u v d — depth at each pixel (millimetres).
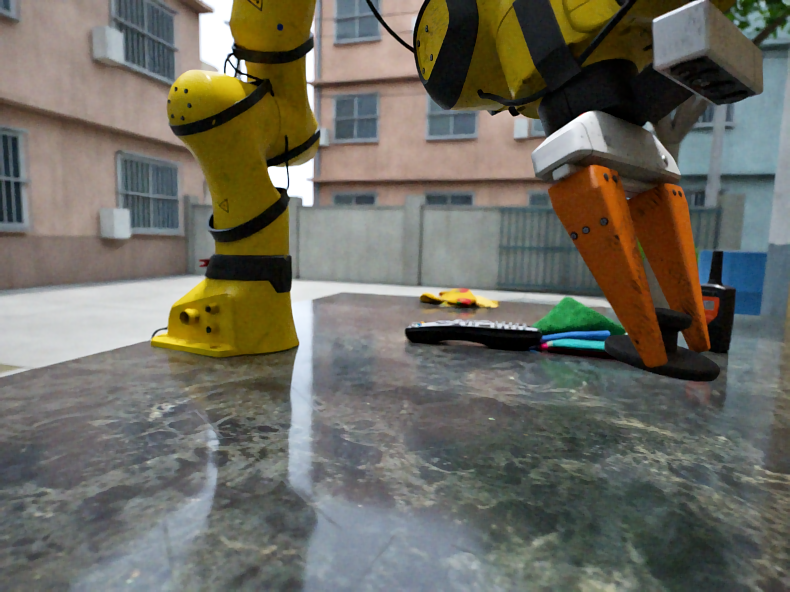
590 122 265
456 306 1256
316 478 349
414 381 593
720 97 284
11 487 326
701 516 312
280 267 729
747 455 406
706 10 226
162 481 339
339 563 258
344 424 451
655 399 547
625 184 299
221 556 262
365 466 369
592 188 254
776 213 1895
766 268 1953
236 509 307
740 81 263
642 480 358
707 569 261
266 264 712
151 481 339
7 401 489
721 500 333
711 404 535
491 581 248
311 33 725
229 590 237
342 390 551
